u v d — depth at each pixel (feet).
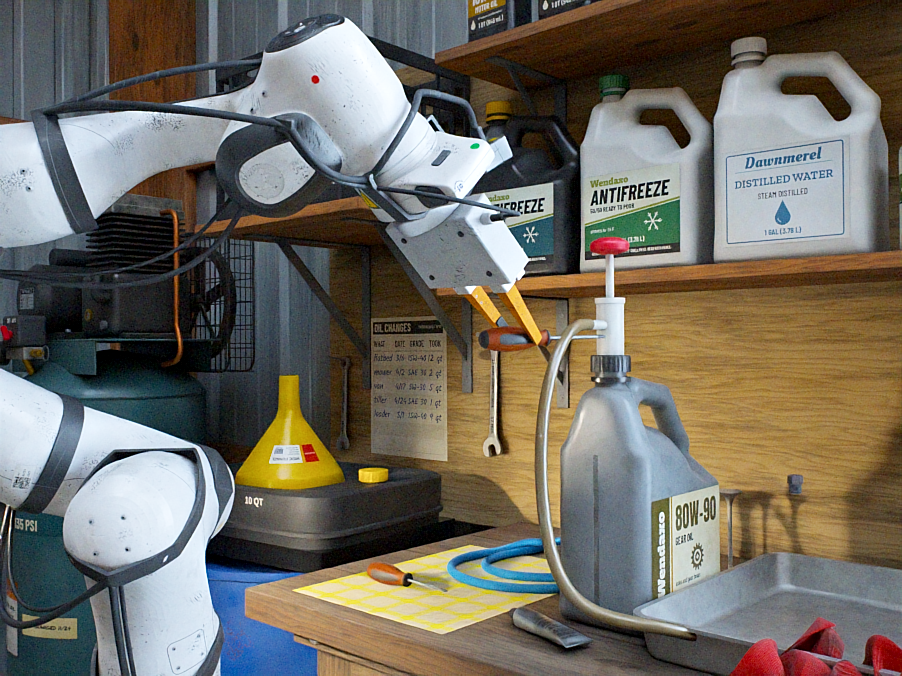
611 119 4.292
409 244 2.848
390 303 5.954
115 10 7.716
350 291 6.229
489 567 3.957
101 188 2.711
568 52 4.504
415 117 2.548
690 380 4.474
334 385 6.345
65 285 2.926
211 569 4.431
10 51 7.186
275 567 4.702
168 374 6.227
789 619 3.276
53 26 7.442
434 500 4.974
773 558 3.700
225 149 2.490
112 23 7.741
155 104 2.345
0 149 2.529
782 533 4.156
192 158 2.891
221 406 7.635
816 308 4.051
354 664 3.592
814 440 4.056
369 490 4.538
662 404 3.471
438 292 4.660
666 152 4.063
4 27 7.154
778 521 4.169
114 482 2.426
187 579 2.583
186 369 6.526
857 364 3.930
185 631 2.639
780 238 3.589
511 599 3.574
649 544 3.094
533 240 4.459
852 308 3.945
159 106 2.343
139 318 5.963
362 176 2.487
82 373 5.814
